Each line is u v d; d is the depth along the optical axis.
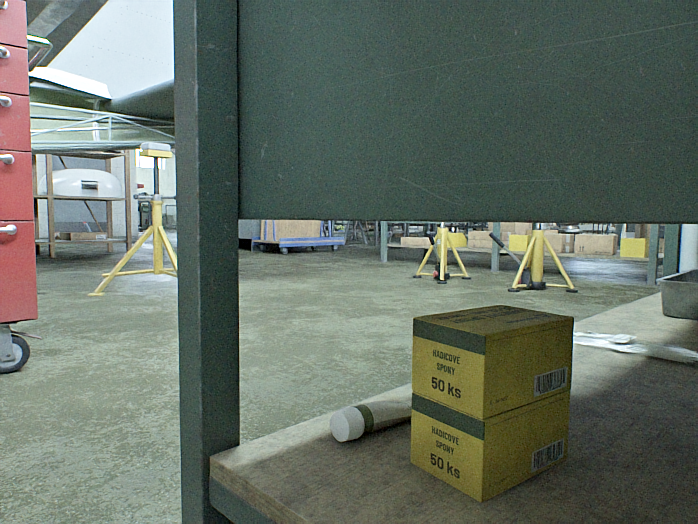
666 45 0.236
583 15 0.262
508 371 0.416
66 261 4.537
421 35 0.334
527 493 0.422
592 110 0.261
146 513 0.675
